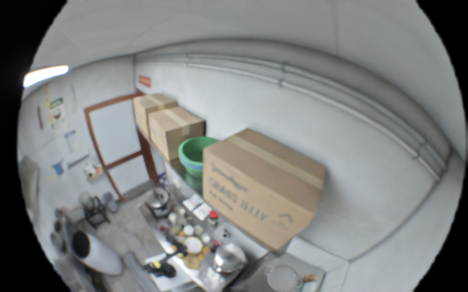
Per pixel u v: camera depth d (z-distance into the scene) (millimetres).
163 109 896
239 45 537
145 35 402
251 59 505
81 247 479
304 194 347
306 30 232
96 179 1585
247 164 419
